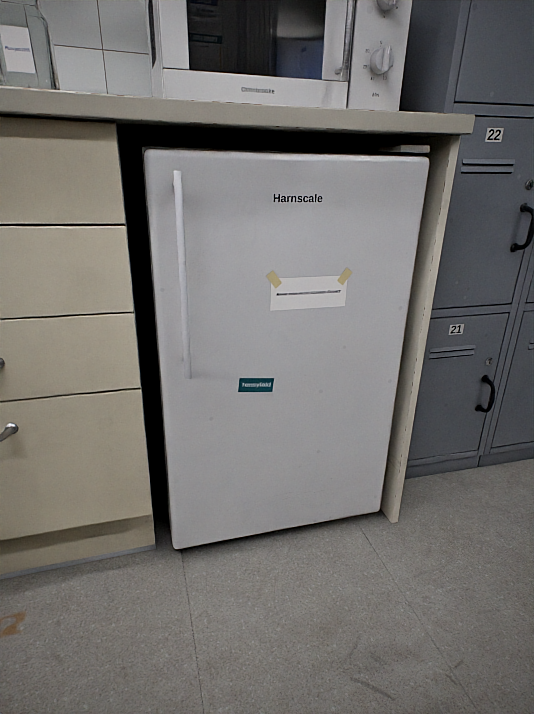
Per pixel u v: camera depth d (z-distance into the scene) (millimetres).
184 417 910
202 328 851
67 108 649
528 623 940
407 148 834
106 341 813
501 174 1055
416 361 1012
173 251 787
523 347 1266
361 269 894
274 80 872
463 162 1016
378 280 913
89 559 1049
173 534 1013
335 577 1025
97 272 767
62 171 701
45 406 827
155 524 1160
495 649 888
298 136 984
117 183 726
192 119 695
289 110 726
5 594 973
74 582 1001
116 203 736
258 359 906
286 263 849
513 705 800
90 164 707
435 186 900
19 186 694
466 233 1087
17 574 1013
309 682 822
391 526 1172
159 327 832
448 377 1235
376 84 924
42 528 916
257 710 780
